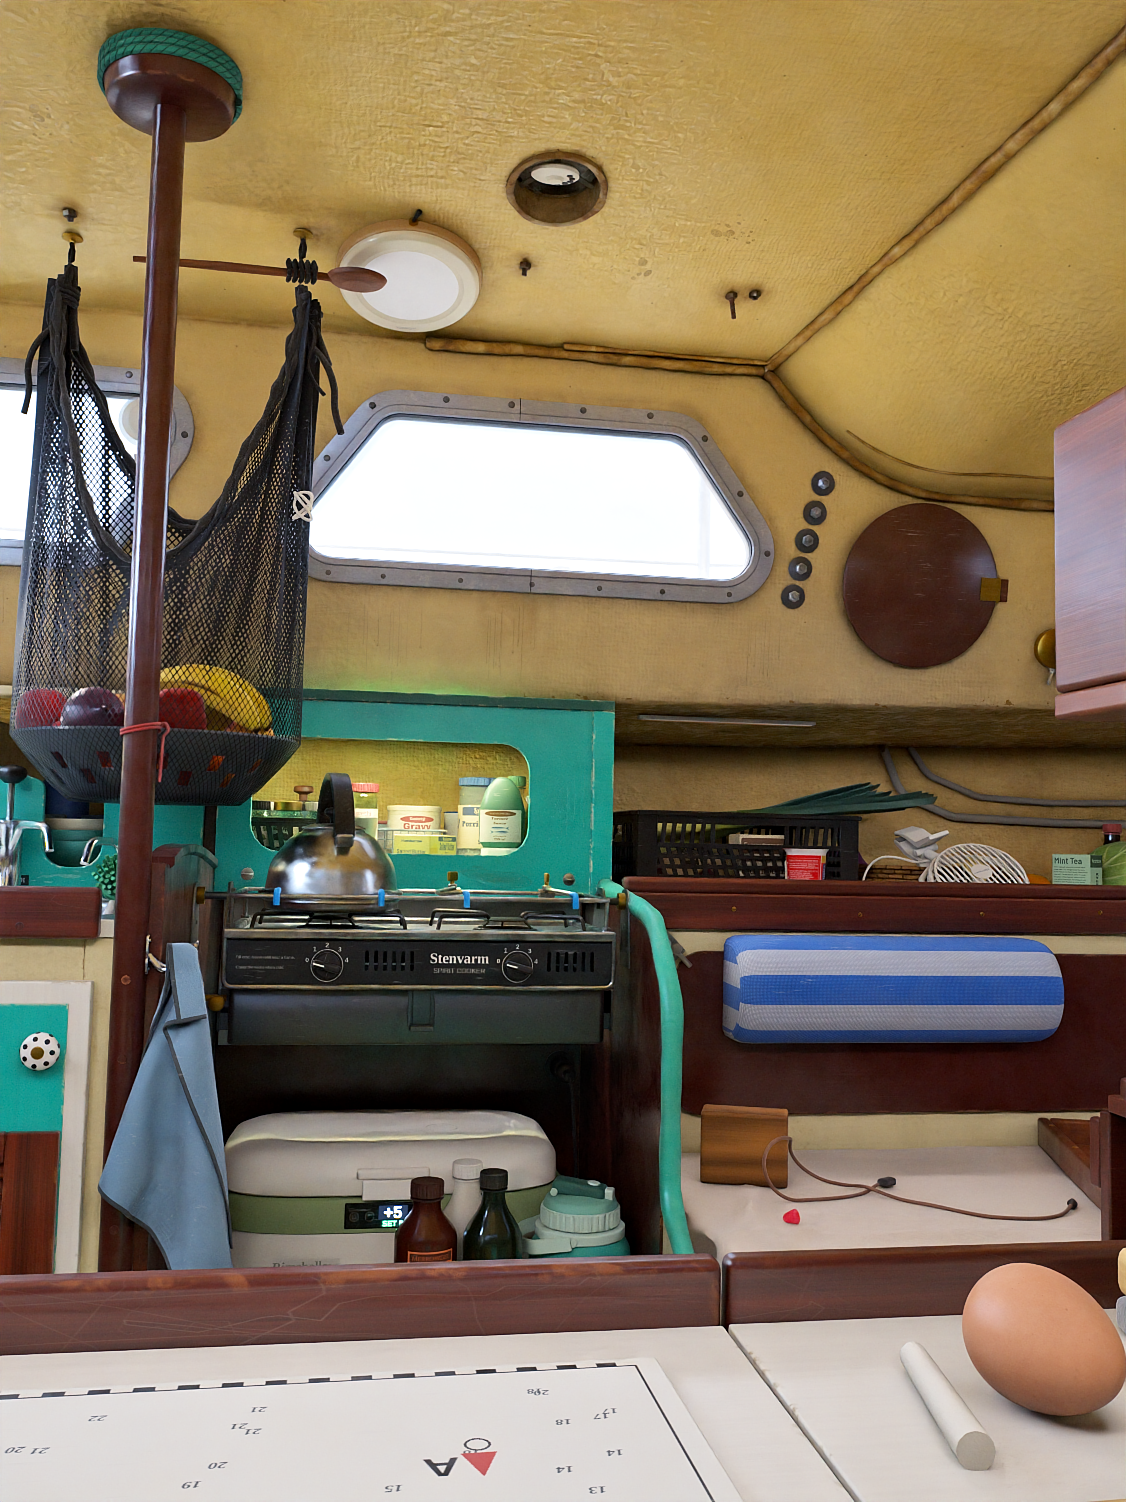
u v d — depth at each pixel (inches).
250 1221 61.39
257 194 61.51
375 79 54.82
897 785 96.22
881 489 77.15
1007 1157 69.14
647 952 60.26
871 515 77.19
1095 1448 14.10
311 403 63.44
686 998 69.73
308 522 64.05
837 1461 13.67
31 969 50.81
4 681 69.95
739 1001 67.01
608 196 62.23
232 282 67.38
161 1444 13.39
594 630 75.11
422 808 81.28
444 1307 16.91
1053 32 52.27
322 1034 58.13
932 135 58.47
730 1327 17.46
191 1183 49.85
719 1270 17.61
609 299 69.41
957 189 61.69
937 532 77.15
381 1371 15.36
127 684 51.67
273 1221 61.25
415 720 72.14
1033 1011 69.14
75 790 58.94
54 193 61.26
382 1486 12.62
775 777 95.91
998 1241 54.08
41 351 62.98
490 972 58.78
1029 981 69.23
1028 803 97.41
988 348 68.38
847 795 86.69
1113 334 65.92
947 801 97.20
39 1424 13.78
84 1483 12.55
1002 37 52.56
